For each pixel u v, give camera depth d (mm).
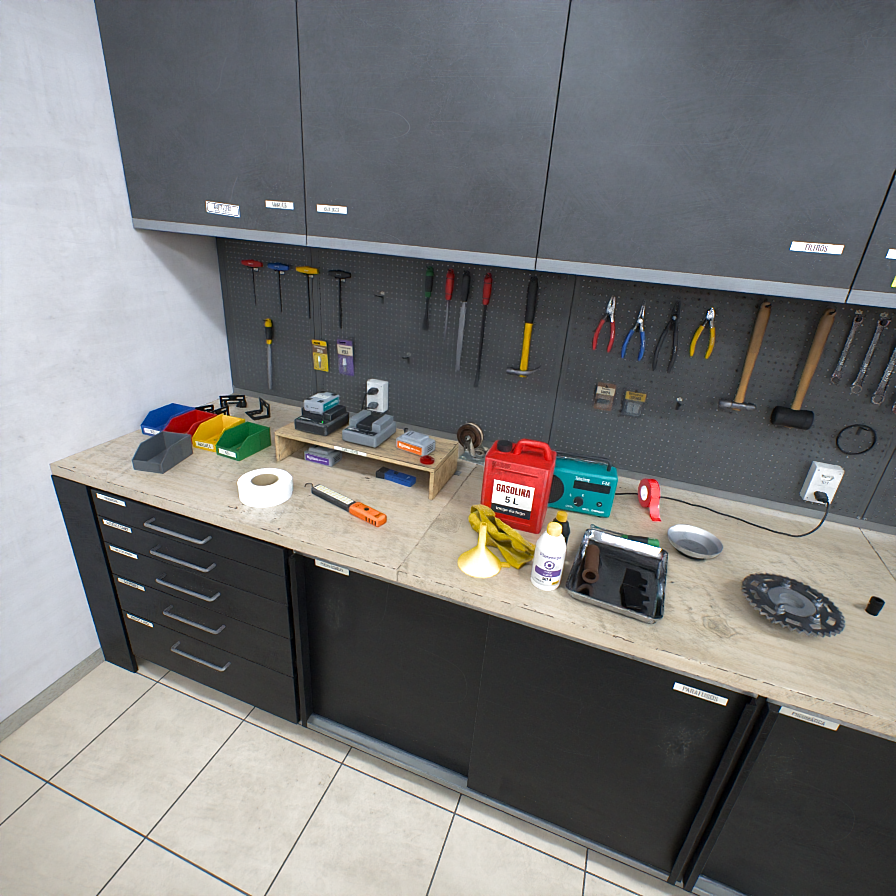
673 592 1284
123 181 1693
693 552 1380
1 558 1576
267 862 1433
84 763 1643
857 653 1137
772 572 1393
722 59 1059
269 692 1685
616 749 1279
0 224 1398
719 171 1130
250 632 1598
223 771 1652
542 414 1880
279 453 1768
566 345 1756
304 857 1450
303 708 1646
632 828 1363
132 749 1696
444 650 1405
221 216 1615
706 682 1116
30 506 1626
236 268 2112
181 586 1637
